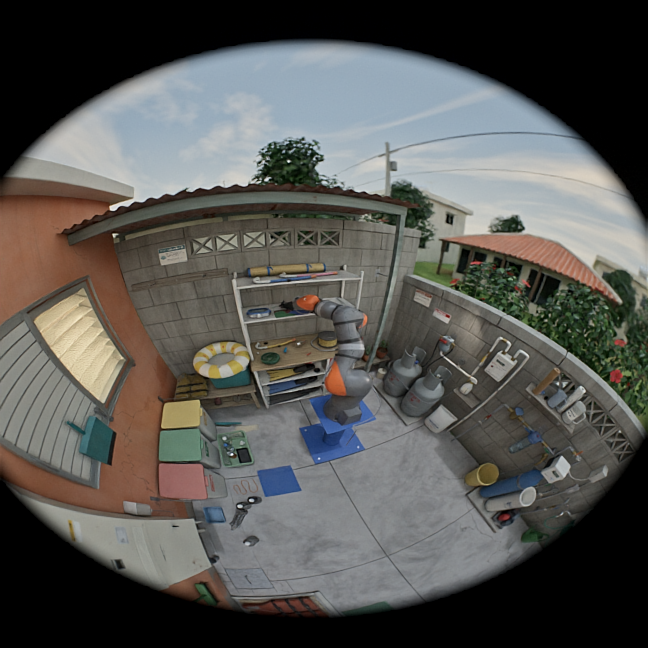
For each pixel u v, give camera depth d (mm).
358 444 1533
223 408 1907
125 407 848
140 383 1139
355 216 1424
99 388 686
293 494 1059
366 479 1181
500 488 562
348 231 1465
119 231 866
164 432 1086
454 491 868
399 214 970
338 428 1048
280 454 1445
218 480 1003
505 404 939
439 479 1042
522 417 808
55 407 299
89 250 644
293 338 1911
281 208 1220
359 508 905
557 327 821
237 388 1732
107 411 635
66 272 486
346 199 843
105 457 408
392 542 507
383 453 1423
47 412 243
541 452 515
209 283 1402
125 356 1034
